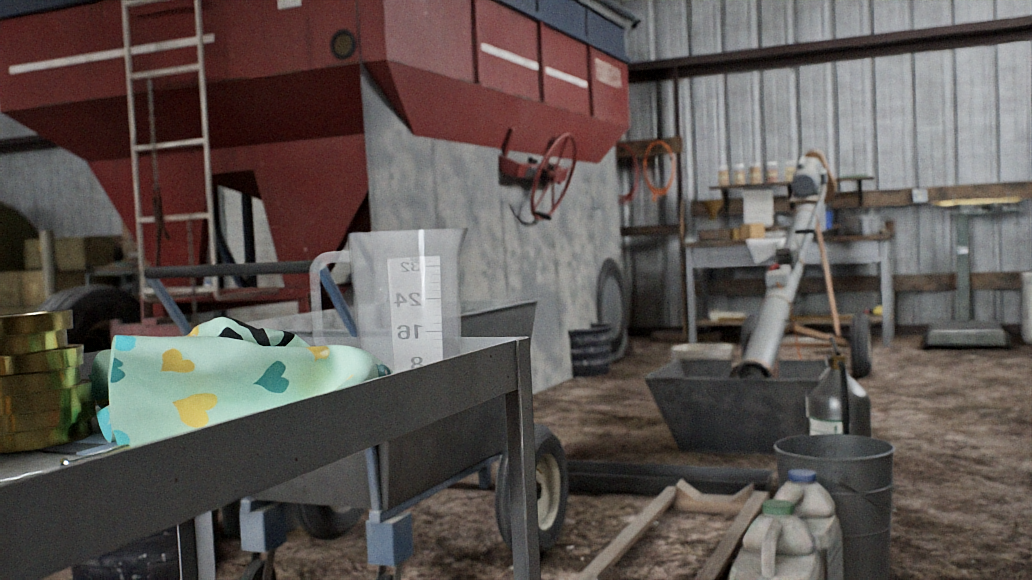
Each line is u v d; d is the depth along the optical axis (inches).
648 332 359.63
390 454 96.19
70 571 120.10
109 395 30.25
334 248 197.56
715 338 332.01
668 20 349.62
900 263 323.59
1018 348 279.44
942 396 209.94
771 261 308.77
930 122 317.36
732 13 340.25
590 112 269.36
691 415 165.68
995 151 311.28
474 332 110.18
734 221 344.62
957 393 212.66
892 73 320.81
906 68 319.53
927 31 308.65
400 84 179.20
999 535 117.01
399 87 179.29
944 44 313.87
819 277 326.68
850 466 98.11
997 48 308.21
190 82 189.95
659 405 167.14
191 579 47.41
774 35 335.25
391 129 182.76
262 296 203.58
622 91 297.37
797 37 332.46
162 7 191.53
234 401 31.64
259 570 104.21
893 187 322.98
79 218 470.27
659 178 355.76
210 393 31.22
